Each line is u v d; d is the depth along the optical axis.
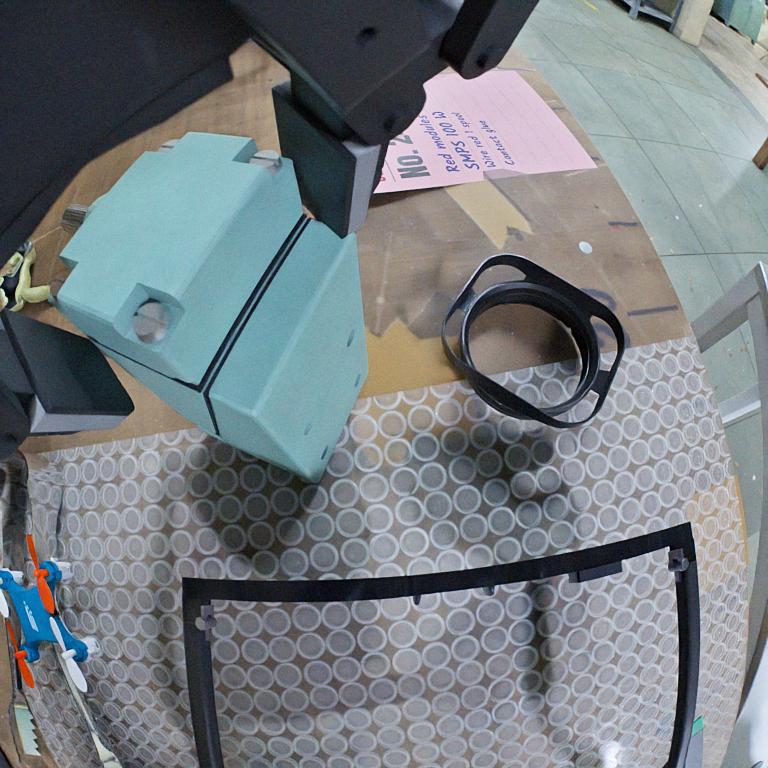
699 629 0.086
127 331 0.068
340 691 0.134
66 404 0.062
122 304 0.065
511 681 0.132
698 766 0.093
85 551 0.151
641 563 0.144
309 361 0.100
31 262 0.194
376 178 0.088
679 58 1.678
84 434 0.168
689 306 1.068
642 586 0.141
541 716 0.126
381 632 0.141
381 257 0.191
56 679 0.129
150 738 0.123
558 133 0.219
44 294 0.186
